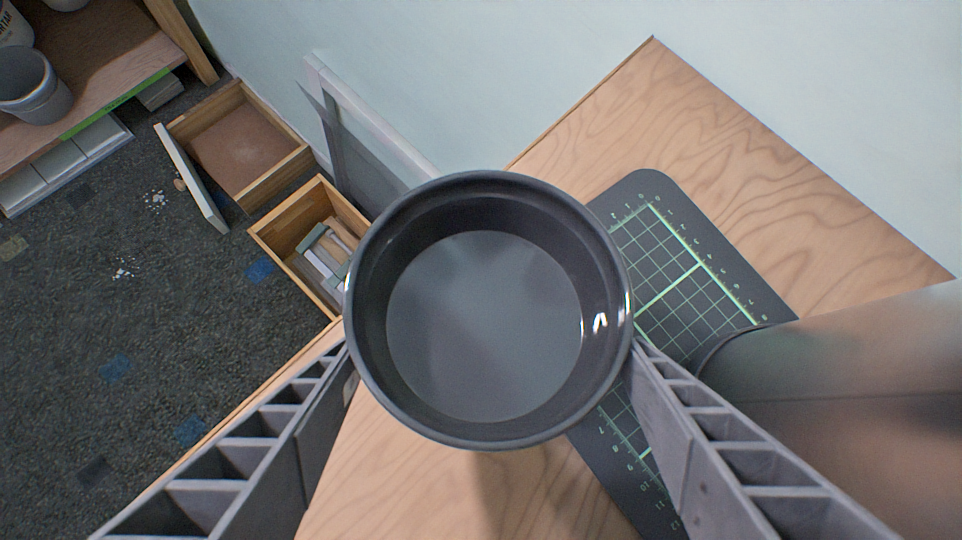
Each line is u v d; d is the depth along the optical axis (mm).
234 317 1120
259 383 1083
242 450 107
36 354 1064
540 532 216
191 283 1135
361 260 156
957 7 197
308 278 1114
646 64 294
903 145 246
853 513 85
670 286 250
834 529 89
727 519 92
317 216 1126
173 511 95
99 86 1123
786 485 100
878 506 130
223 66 1304
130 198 1182
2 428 1018
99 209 1168
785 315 250
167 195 1191
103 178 1191
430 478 219
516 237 193
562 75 390
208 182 1209
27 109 1019
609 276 164
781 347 178
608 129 279
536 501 219
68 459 1011
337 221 1139
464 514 216
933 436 113
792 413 157
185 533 97
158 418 1047
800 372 160
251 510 91
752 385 181
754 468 104
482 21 414
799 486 96
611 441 226
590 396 146
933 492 114
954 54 207
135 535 87
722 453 103
